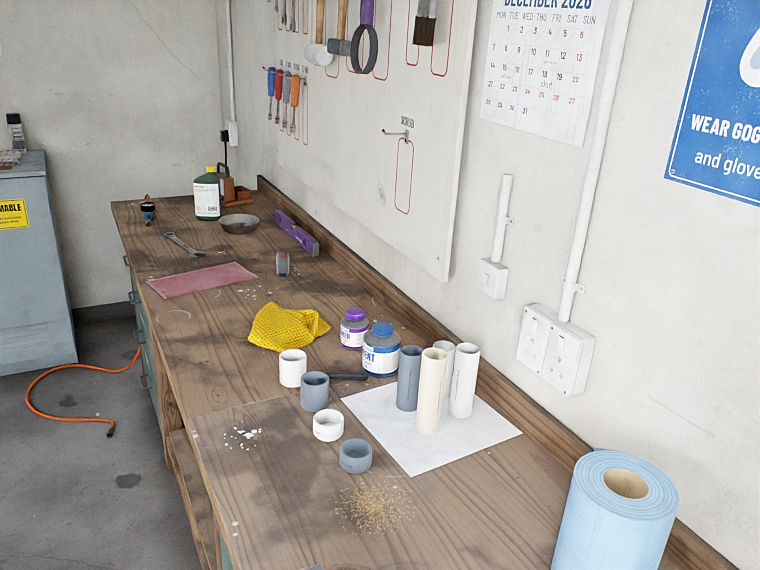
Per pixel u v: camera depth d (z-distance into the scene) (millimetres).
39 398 2766
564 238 1119
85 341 3239
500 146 1243
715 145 829
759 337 817
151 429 2610
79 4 2820
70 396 2792
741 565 891
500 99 1214
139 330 2501
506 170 1237
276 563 943
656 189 928
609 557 828
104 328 3375
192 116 3242
